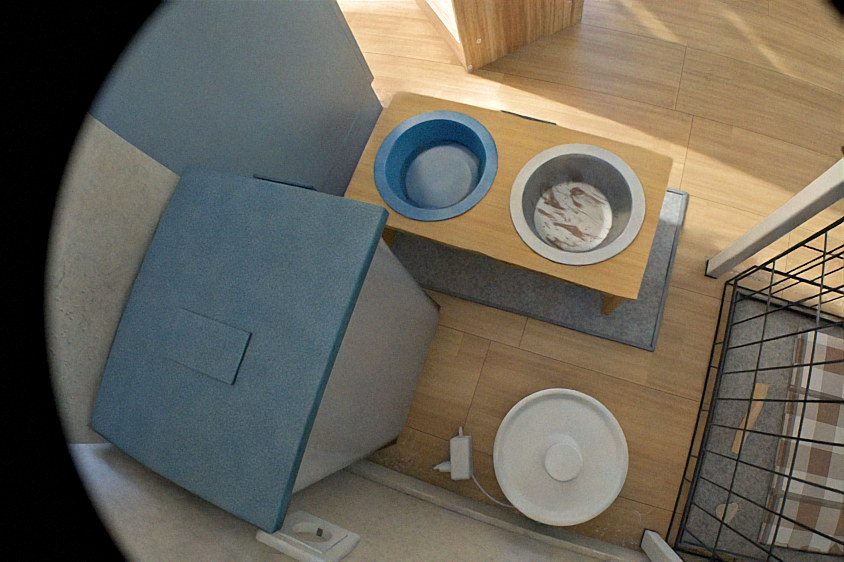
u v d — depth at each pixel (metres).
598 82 0.804
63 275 0.294
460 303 0.722
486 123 0.604
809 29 0.805
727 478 0.611
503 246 0.557
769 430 0.621
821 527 0.568
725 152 0.747
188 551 0.275
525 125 0.597
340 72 0.659
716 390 0.606
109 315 0.358
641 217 0.547
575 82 0.809
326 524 0.401
